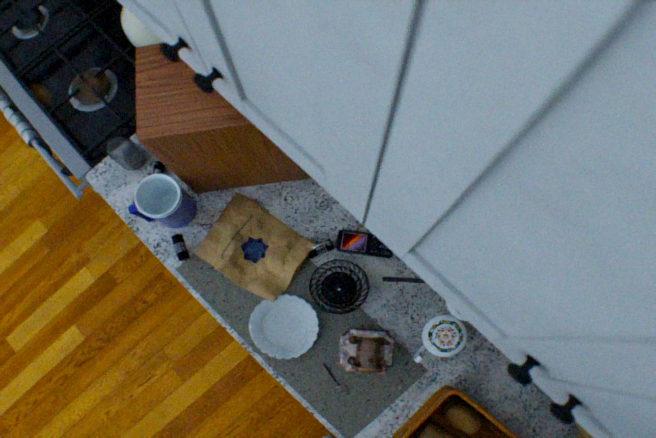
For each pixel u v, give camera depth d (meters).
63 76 1.311
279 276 1.156
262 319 1.125
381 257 1.165
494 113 0.248
